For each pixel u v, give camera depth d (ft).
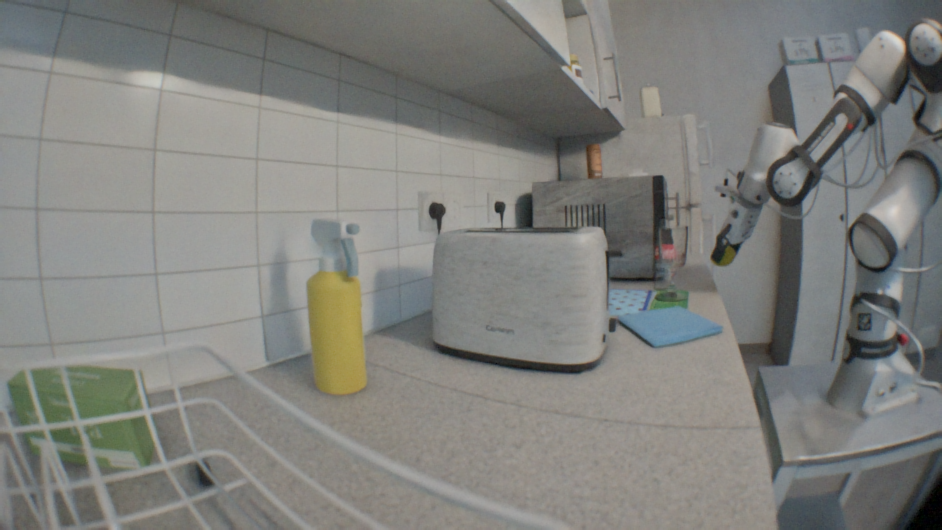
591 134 4.989
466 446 0.963
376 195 2.250
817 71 4.376
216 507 0.554
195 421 0.920
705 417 0.881
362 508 0.664
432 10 1.620
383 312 2.207
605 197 3.203
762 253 6.020
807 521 0.988
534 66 2.364
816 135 1.520
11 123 0.692
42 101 0.799
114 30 1.033
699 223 4.075
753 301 6.008
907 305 2.851
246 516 0.500
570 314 1.452
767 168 2.027
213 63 1.427
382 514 0.648
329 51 2.002
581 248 1.486
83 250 0.918
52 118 0.838
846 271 3.868
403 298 2.370
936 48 0.647
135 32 1.112
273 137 1.688
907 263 3.000
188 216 1.308
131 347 1.008
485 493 0.732
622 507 0.594
